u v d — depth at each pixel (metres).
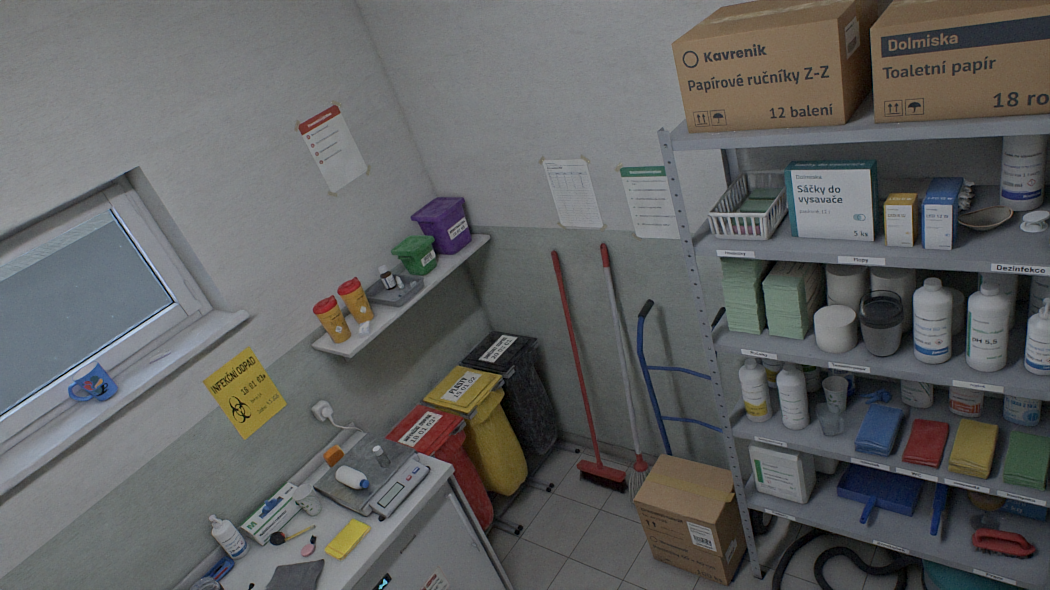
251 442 2.570
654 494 2.764
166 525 2.352
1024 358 1.700
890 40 1.378
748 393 2.253
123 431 2.211
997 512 2.180
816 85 1.521
